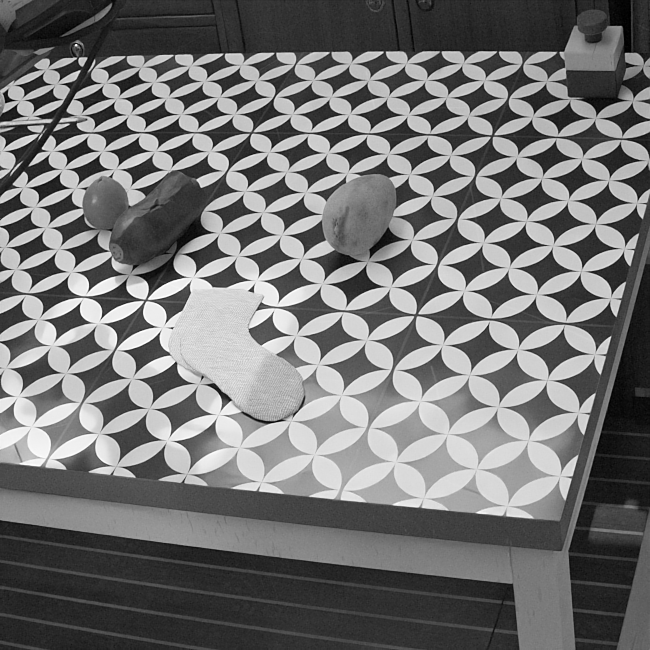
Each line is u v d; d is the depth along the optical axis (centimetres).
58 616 267.8
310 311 179.0
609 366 164.7
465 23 254.4
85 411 172.9
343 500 153.9
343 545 157.9
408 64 220.1
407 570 156.4
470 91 210.9
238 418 166.7
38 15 124.1
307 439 161.9
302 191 199.4
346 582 261.2
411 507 151.2
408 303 176.5
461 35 255.6
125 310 186.6
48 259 199.1
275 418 165.0
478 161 196.8
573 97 204.5
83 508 169.0
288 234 192.3
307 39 266.3
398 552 155.7
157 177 209.5
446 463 154.9
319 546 159.1
